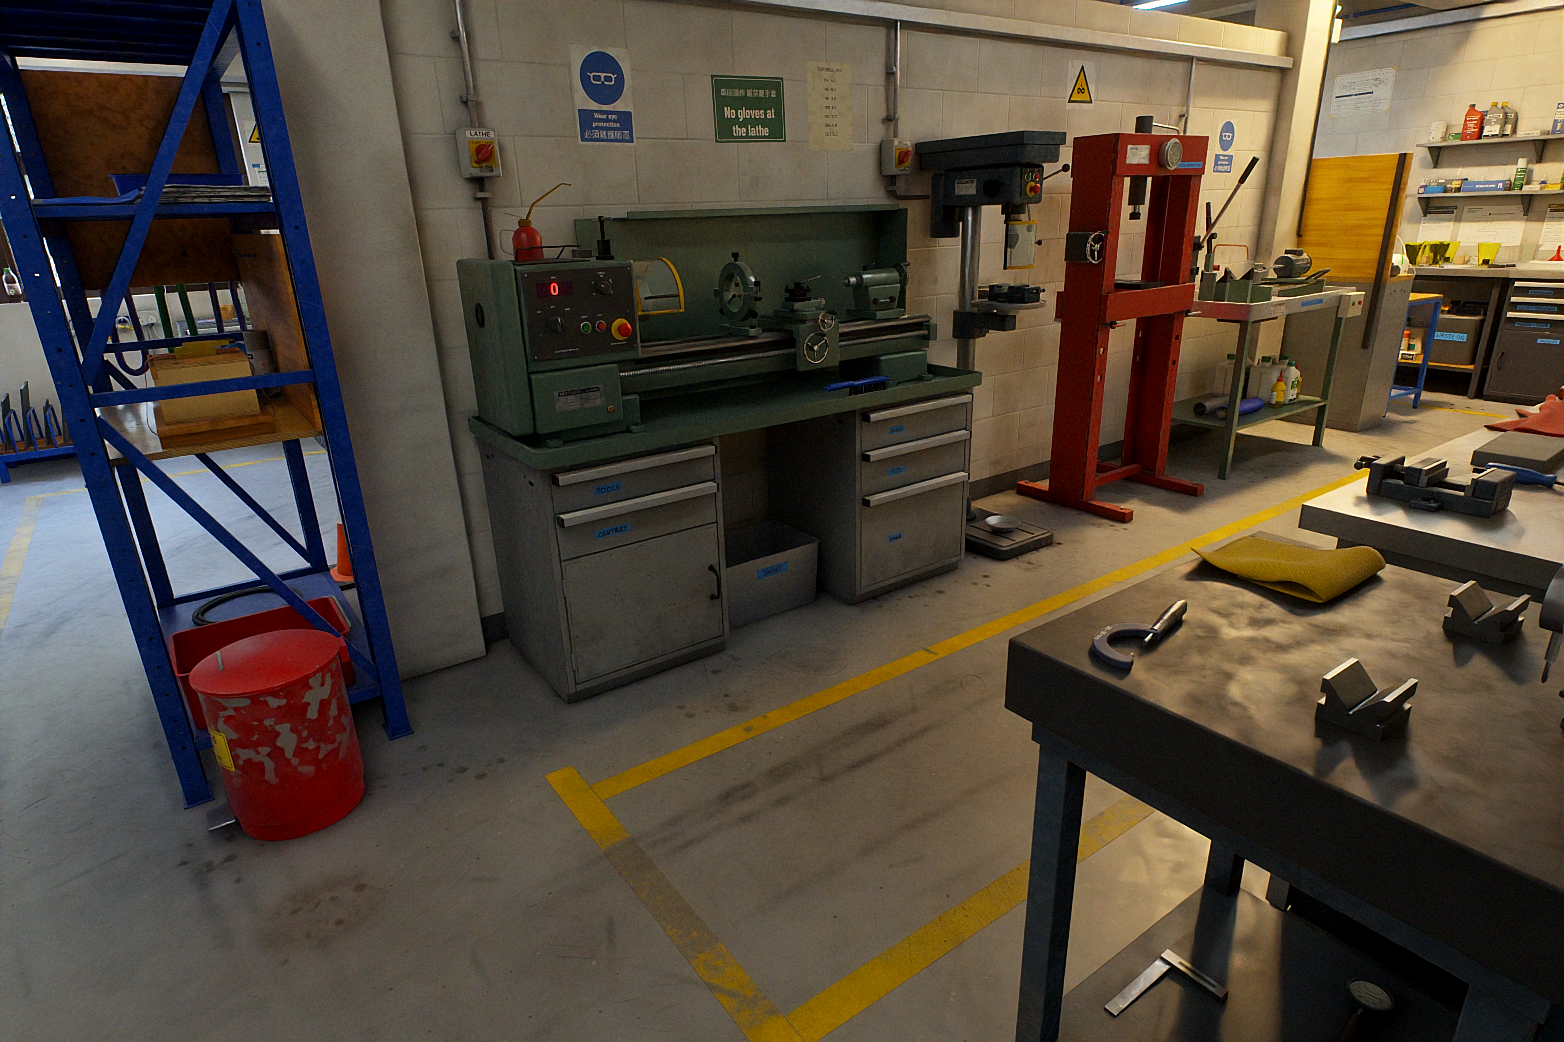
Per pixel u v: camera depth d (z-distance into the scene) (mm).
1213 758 878
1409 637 1044
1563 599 738
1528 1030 728
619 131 2796
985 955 1685
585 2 2635
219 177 2413
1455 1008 1544
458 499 2717
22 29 2203
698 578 2725
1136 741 951
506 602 2904
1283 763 821
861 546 3104
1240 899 1508
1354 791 778
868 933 1745
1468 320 5930
